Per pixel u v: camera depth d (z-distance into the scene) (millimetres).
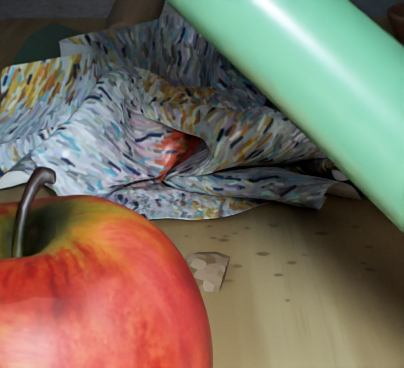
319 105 157
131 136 396
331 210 397
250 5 152
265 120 387
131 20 627
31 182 209
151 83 406
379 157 158
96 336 187
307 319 310
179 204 397
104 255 195
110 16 644
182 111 384
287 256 355
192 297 205
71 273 191
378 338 299
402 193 160
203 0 154
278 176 384
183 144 401
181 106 385
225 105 431
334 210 397
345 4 156
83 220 203
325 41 154
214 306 319
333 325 306
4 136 411
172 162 399
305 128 162
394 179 159
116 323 190
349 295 326
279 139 390
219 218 390
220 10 154
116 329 189
